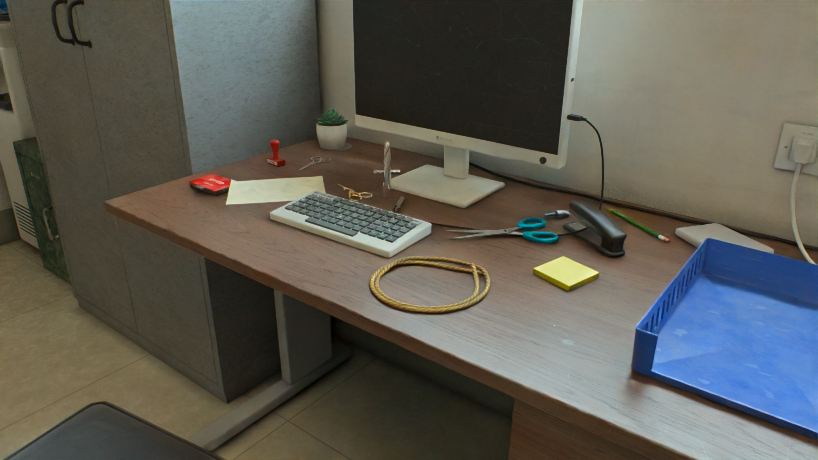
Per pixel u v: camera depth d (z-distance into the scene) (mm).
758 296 963
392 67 1398
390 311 927
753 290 981
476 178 1436
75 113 1825
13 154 2561
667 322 893
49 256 2538
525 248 1126
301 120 1780
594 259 1088
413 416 1794
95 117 1758
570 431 772
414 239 1138
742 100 1161
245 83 1592
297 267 1054
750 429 696
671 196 1302
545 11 1140
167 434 1079
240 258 1083
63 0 1643
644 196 1338
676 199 1298
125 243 1892
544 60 1172
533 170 1485
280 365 1980
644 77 1258
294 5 1653
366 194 1371
